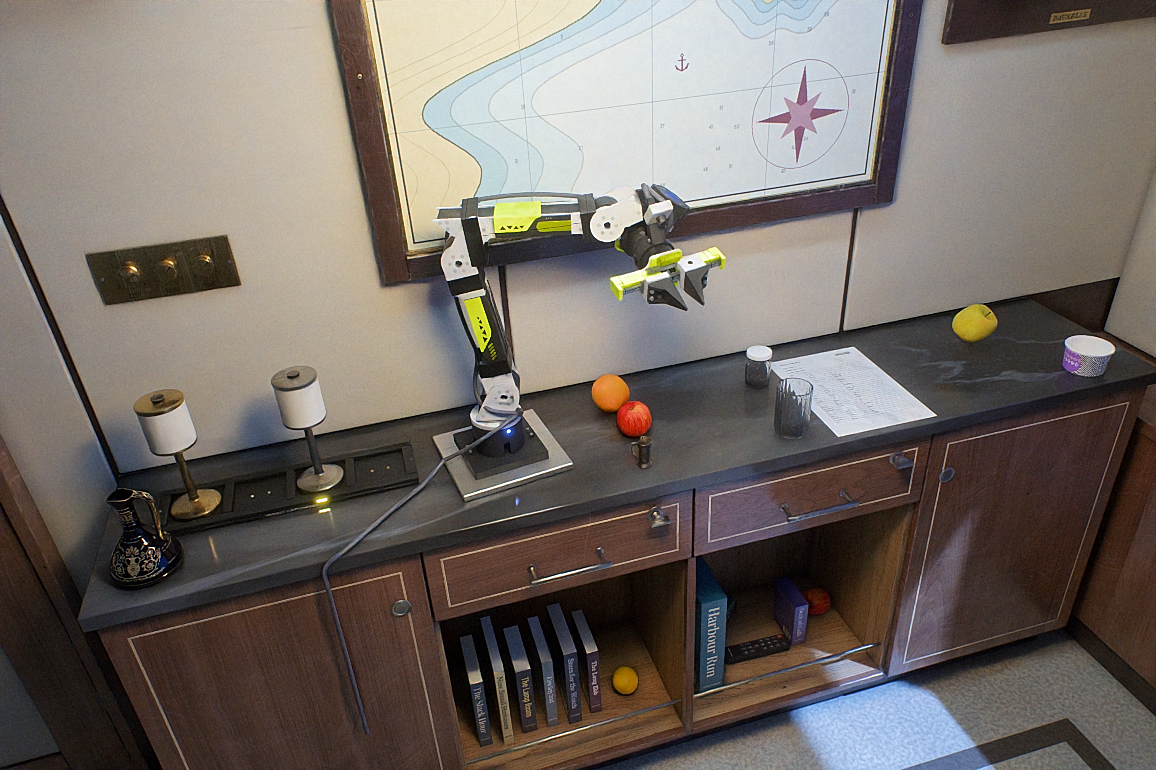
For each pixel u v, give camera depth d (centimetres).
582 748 188.6
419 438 167.0
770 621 217.1
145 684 141.3
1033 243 197.2
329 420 167.4
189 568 138.5
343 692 154.9
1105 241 203.3
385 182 144.7
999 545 189.9
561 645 184.7
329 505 150.4
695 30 148.9
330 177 145.1
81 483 159.2
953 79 170.5
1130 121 188.1
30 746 179.8
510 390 149.5
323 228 148.9
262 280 150.3
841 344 190.6
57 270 140.2
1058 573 201.5
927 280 193.6
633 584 212.0
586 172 155.7
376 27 134.3
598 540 154.9
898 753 198.5
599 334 175.6
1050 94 178.8
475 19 137.8
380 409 169.5
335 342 159.8
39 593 162.2
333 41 135.3
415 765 170.0
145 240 141.7
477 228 133.8
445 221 133.5
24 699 173.7
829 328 192.3
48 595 163.2
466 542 146.2
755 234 174.7
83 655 170.7
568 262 165.6
